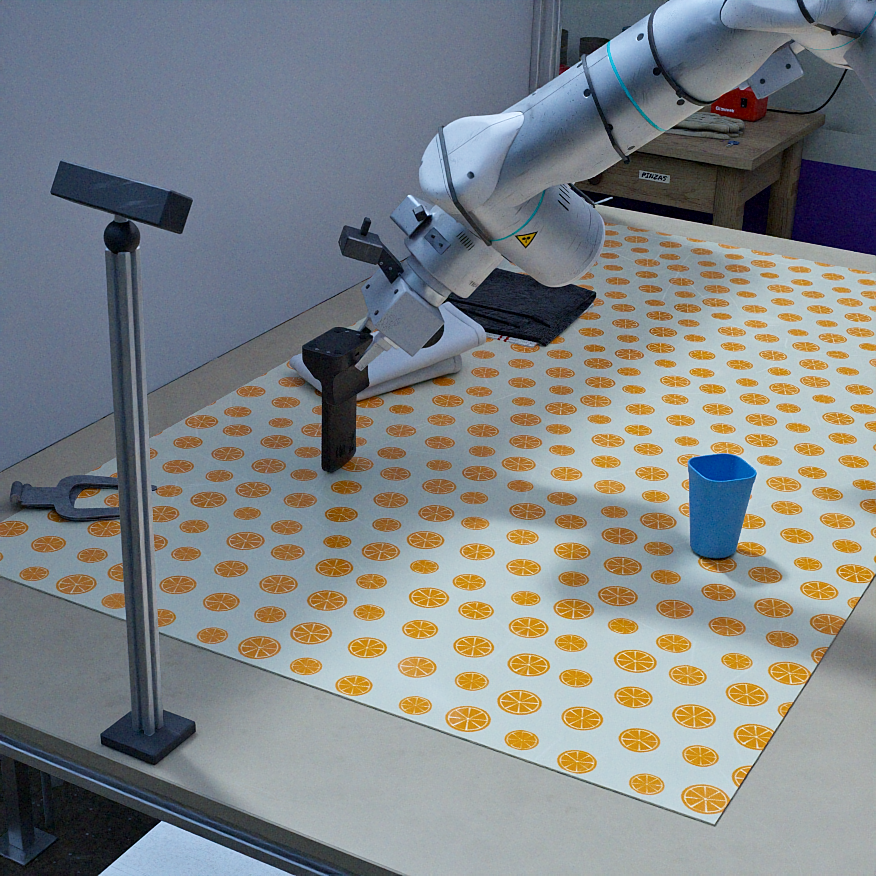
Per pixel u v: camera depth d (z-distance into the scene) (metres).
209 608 1.615
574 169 1.604
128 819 2.640
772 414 2.100
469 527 1.790
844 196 3.783
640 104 1.549
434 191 1.634
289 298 2.354
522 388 2.153
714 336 2.352
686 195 3.455
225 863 2.198
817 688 1.520
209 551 1.722
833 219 3.816
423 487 1.876
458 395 2.125
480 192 1.619
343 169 2.404
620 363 2.245
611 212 2.913
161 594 1.637
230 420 2.031
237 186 2.174
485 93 2.753
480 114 2.755
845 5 1.440
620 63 1.547
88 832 2.606
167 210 1.169
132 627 1.361
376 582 1.673
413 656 1.547
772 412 2.106
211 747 1.407
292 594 1.646
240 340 2.267
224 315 2.218
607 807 1.347
